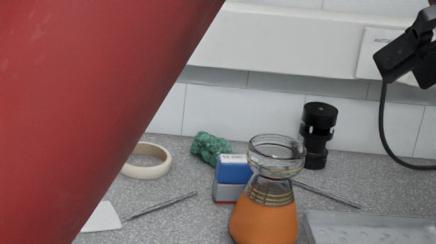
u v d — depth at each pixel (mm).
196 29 353
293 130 1298
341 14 1182
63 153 338
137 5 325
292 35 1176
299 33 1174
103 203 1097
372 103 1268
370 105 1270
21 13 326
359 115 1279
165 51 342
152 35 333
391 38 1159
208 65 1206
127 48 330
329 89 1261
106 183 369
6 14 330
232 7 1170
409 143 1297
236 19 1170
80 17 321
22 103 329
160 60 343
